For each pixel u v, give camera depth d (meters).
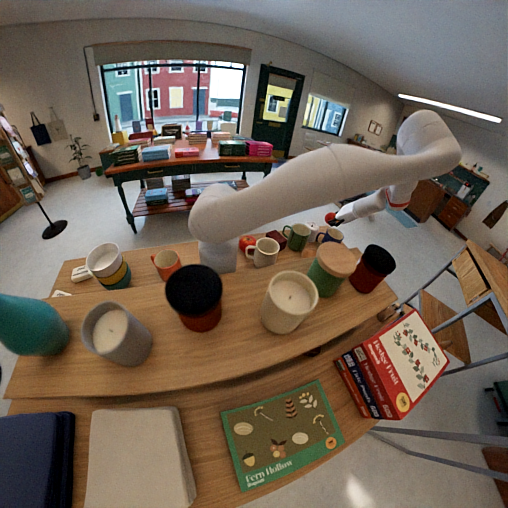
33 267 1.058
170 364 0.219
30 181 0.986
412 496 0.341
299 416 0.271
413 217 3.106
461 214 2.818
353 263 0.301
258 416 0.267
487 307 0.427
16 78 1.049
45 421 0.142
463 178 2.847
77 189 2.237
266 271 0.383
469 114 1.951
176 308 0.200
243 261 0.643
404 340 0.310
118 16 1.182
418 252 2.167
